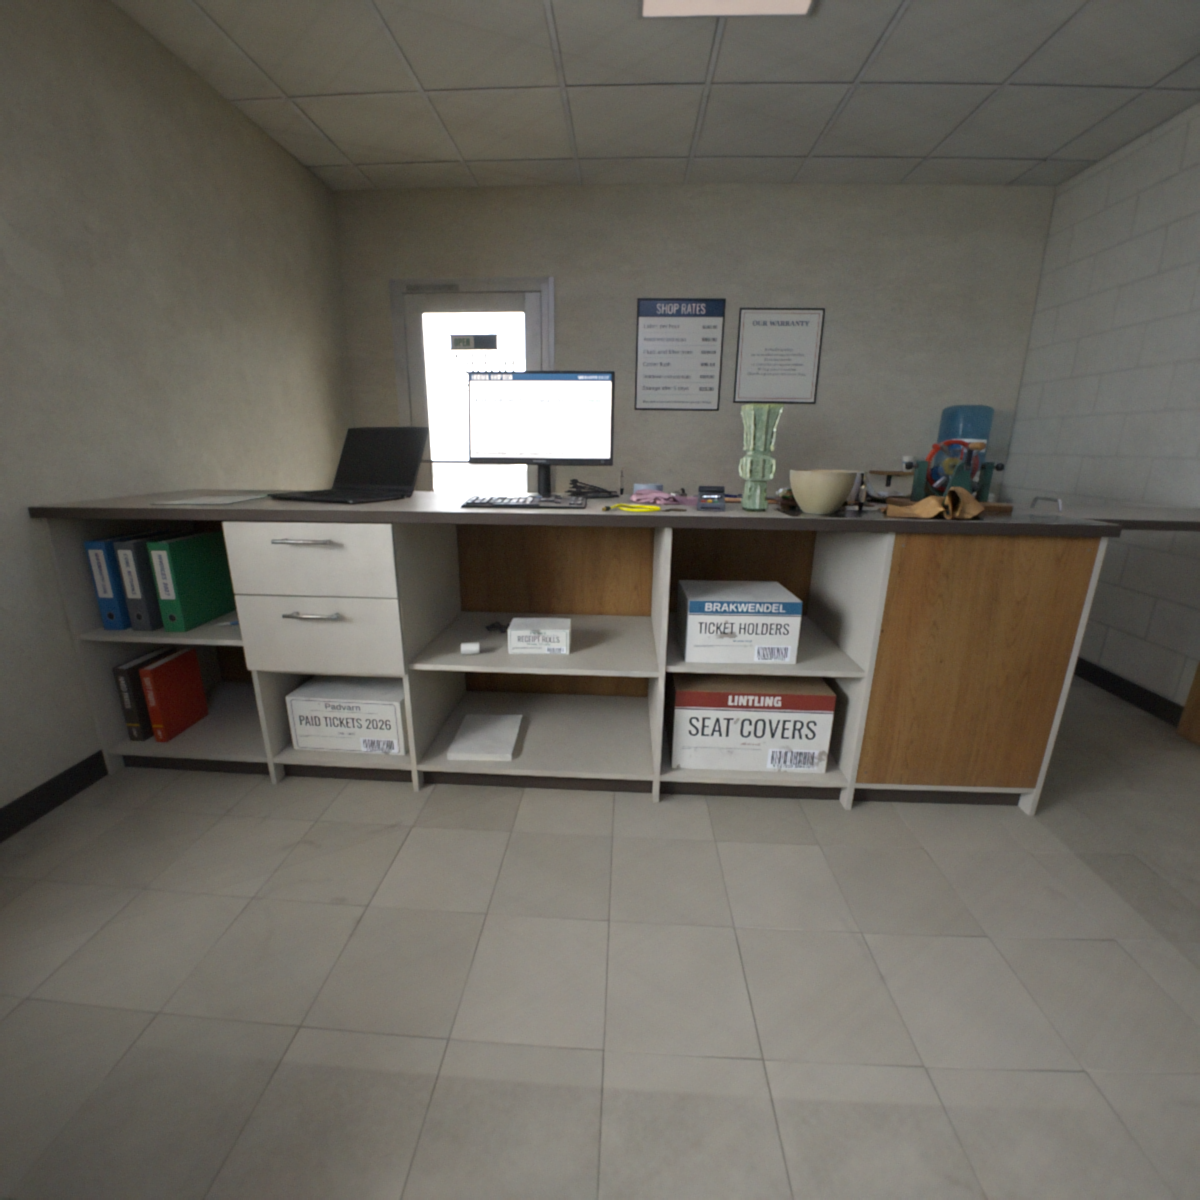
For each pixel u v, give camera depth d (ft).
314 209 9.912
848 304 10.549
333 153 9.121
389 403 11.545
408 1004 3.661
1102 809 5.722
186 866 4.828
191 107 6.992
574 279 10.707
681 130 8.410
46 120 5.206
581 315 10.878
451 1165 2.810
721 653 5.501
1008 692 5.281
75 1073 3.164
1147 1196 2.647
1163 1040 3.404
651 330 10.863
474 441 6.103
